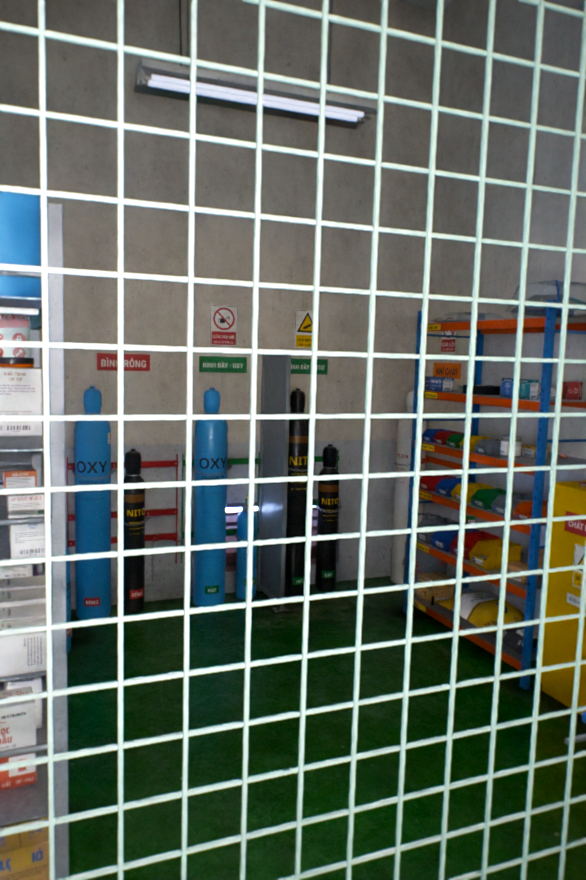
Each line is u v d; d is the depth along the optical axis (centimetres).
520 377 443.8
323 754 304.5
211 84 339.4
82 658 392.7
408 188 524.0
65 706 167.8
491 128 464.6
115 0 432.2
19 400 185.5
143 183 451.4
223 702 347.6
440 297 59.8
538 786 285.9
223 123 466.2
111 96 437.9
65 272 48.2
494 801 275.3
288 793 276.7
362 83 500.2
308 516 57.2
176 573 491.2
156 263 460.6
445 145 511.7
